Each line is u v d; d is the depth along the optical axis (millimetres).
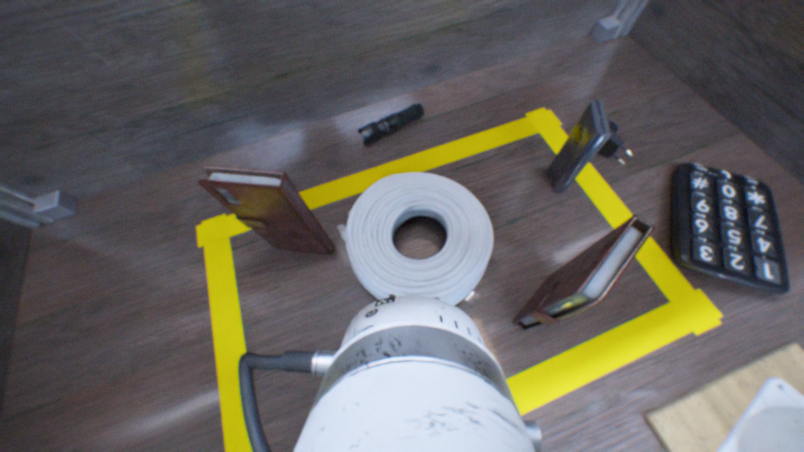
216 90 389
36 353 356
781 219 382
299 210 286
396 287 311
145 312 370
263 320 359
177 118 401
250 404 135
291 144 473
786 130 398
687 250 347
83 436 317
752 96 417
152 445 311
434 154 451
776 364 306
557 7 474
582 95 487
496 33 473
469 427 71
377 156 455
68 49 302
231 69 374
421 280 315
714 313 339
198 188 445
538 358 328
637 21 520
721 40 427
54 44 295
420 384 83
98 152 400
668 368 318
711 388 300
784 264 337
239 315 363
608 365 322
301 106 455
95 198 446
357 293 368
